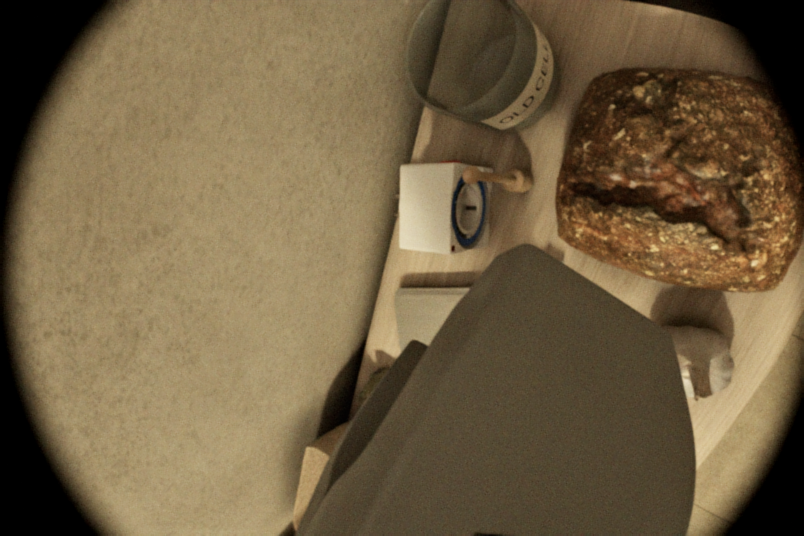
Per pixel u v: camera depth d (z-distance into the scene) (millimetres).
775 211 166
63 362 208
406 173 307
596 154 219
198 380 306
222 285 288
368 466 79
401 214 317
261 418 396
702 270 200
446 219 291
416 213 308
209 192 248
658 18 235
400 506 64
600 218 224
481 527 66
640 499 75
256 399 376
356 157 344
